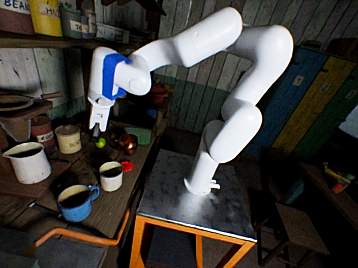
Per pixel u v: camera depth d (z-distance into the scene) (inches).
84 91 41.85
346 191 41.25
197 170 23.44
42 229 17.38
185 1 73.98
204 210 22.64
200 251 39.17
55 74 31.16
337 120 79.39
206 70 88.31
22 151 20.88
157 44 16.66
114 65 13.74
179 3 74.55
